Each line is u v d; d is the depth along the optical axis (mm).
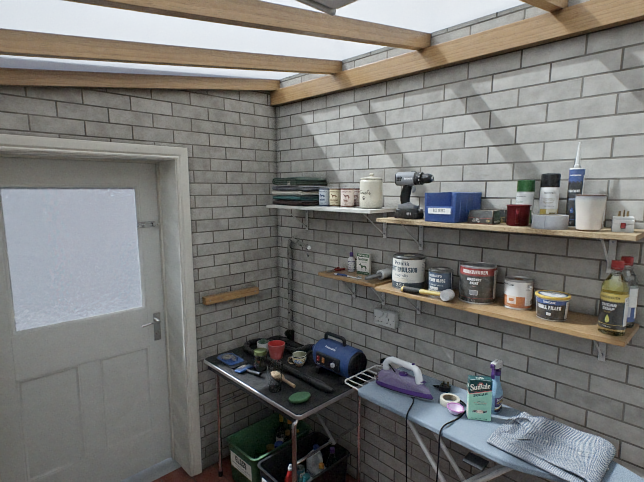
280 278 2969
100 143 2065
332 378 2296
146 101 2217
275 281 2969
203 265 2552
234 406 2829
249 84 2592
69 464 2379
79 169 2253
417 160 2055
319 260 2650
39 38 1365
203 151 2475
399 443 2324
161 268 2622
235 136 2618
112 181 2375
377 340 2364
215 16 1178
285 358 2566
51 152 1941
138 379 2613
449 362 2041
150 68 2046
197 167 2459
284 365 2380
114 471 2558
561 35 1521
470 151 1855
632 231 1331
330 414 2724
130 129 2175
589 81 1511
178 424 2702
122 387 2549
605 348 1552
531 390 1769
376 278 2200
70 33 1412
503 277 1805
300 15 1389
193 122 2413
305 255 2744
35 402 2236
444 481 1780
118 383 2529
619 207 1483
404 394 1871
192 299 2503
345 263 2485
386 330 2308
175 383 2673
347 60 2316
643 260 1450
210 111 2481
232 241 2681
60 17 1259
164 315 2663
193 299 2507
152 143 2261
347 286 2493
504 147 1747
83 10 1221
